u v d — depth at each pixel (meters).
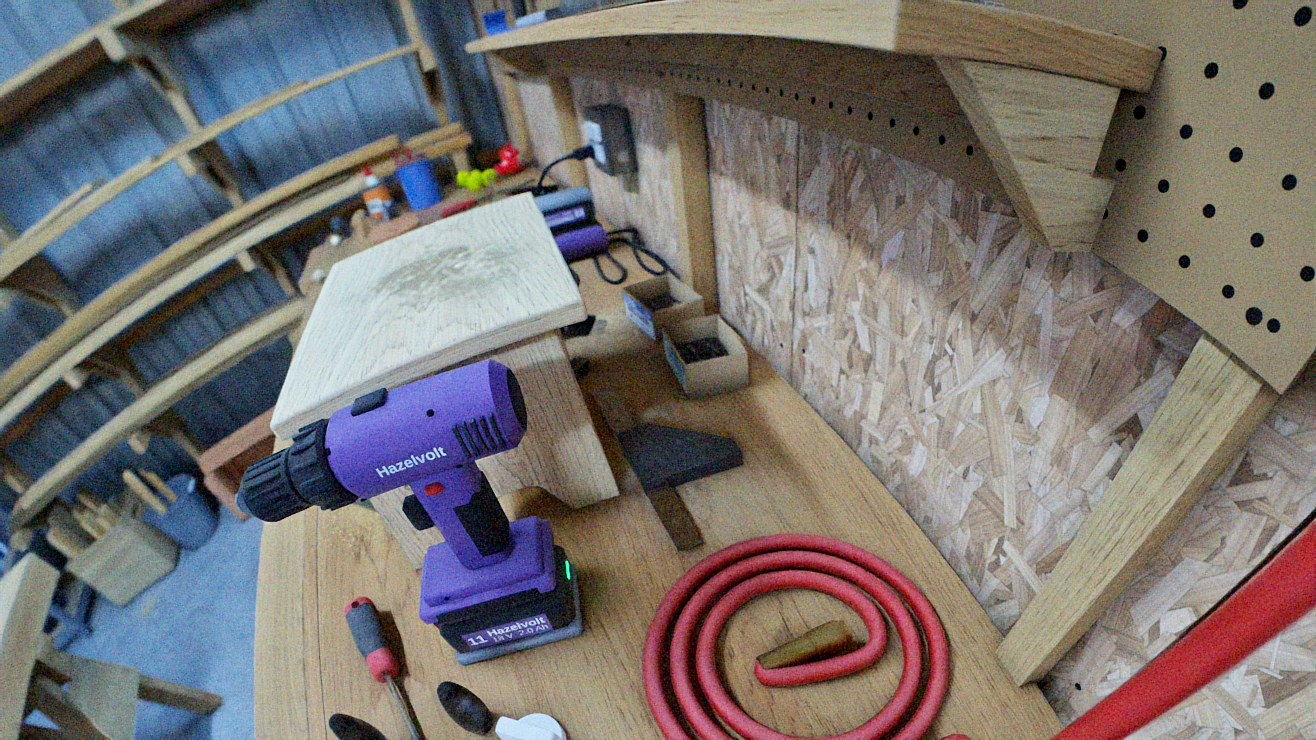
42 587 0.829
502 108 1.235
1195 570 0.264
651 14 0.167
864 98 0.232
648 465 0.529
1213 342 0.163
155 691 1.263
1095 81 0.109
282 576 0.545
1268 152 0.092
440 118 1.160
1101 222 0.172
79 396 1.331
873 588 0.465
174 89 0.676
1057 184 0.151
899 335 0.411
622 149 0.629
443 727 0.455
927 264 0.333
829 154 0.338
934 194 0.283
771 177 0.422
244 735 1.507
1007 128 0.127
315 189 1.099
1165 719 0.333
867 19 0.094
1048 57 0.100
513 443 0.298
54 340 0.974
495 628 0.438
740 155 0.439
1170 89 0.104
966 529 0.468
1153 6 0.085
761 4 0.117
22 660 0.748
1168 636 0.305
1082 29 0.090
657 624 0.460
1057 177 0.148
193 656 1.660
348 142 1.186
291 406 0.306
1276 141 0.088
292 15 0.734
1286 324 0.127
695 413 0.586
